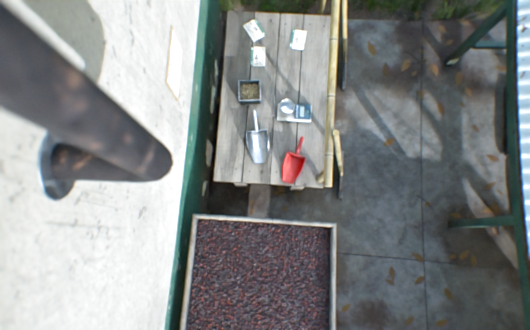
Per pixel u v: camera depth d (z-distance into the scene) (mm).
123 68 1253
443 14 3366
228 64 2436
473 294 2938
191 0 2144
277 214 3050
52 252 924
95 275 1156
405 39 3320
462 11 3318
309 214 3049
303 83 2409
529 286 2153
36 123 431
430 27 3337
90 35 1036
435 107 3207
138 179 860
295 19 2489
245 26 2479
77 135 487
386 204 3061
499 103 3208
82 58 999
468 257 2986
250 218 2168
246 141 2341
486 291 2942
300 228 2204
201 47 2474
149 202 1595
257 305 2134
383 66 3277
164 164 783
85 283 1100
